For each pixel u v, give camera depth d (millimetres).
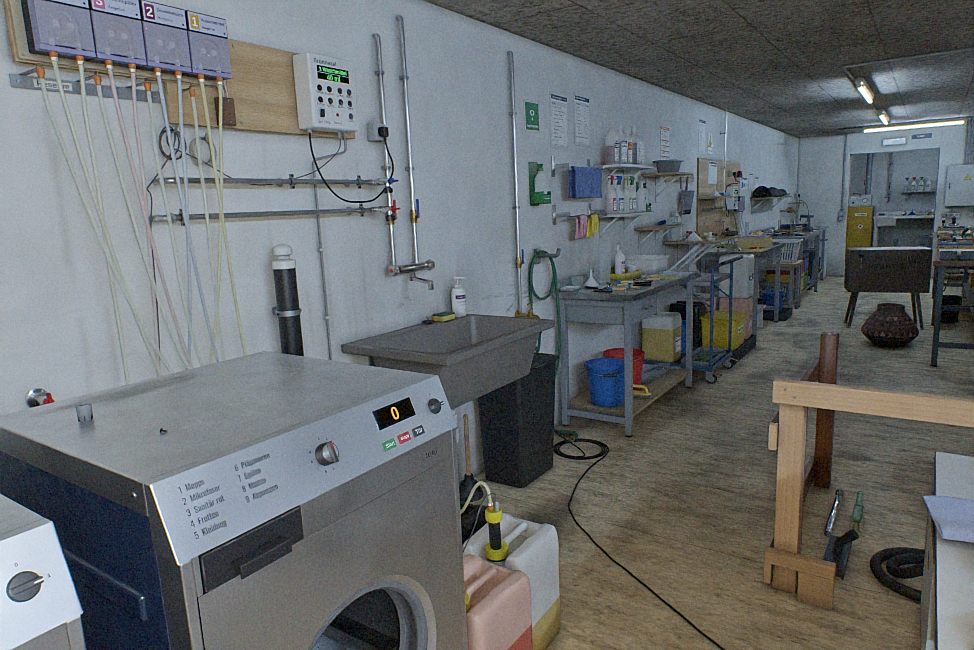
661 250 5582
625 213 4424
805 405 2128
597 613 2237
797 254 7807
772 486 3150
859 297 8598
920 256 6334
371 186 2650
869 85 5692
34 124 1647
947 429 3787
